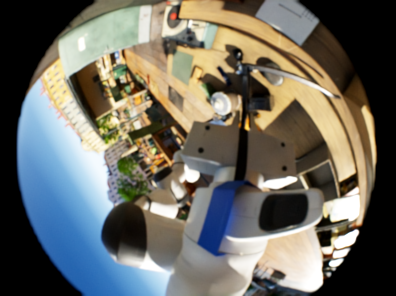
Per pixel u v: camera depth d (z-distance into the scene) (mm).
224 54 349
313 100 193
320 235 340
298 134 301
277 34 68
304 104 230
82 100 2993
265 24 67
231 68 374
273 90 302
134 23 947
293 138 327
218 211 68
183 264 65
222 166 109
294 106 267
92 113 4320
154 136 2416
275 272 2968
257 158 104
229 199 67
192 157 113
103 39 812
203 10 102
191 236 74
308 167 239
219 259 53
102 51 1037
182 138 2593
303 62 70
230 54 331
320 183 262
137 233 92
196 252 63
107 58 2594
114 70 3205
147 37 1474
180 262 69
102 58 2558
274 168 97
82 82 2586
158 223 121
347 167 120
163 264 87
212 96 438
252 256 51
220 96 405
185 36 326
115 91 2745
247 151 105
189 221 88
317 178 273
